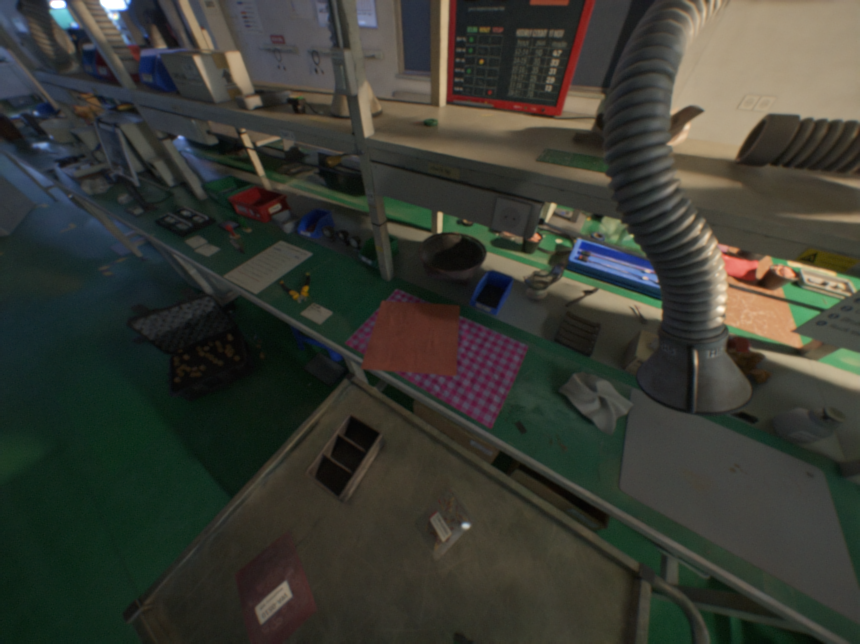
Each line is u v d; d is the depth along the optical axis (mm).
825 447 675
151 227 1380
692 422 714
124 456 1395
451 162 634
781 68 1821
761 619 675
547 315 972
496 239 1293
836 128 472
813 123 484
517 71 2482
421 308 993
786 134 495
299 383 1668
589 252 1186
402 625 482
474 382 796
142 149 1580
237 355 1662
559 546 552
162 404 1581
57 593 1064
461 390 780
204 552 548
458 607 496
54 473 1344
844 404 748
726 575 522
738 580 517
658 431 699
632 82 374
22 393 1629
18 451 1412
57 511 1241
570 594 507
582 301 1018
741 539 555
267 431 1478
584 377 793
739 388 470
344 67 591
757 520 576
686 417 723
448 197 698
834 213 441
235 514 590
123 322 2001
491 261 1182
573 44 2189
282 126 846
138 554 1142
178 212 1432
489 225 688
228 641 470
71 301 2150
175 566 515
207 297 1565
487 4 2298
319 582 519
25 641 981
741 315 965
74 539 1174
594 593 507
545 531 569
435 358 850
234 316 2027
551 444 683
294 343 1869
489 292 1020
